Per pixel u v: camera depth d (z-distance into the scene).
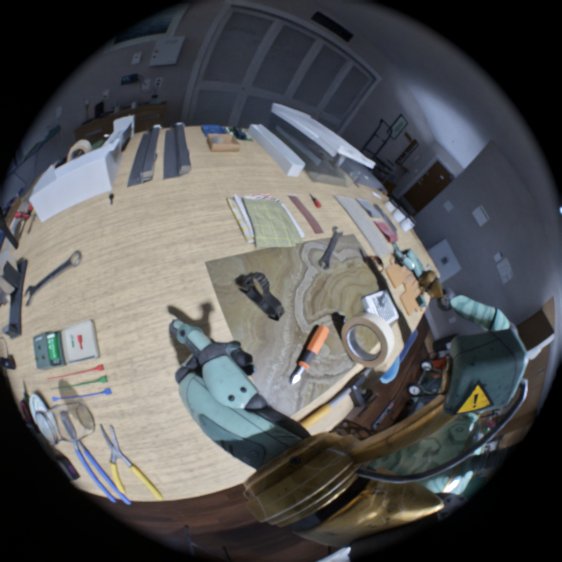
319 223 0.501
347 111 1.690
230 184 0.440
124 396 0.150
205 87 0.890
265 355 0.274
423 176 3.425
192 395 0.074
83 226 0.215
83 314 0.166
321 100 1.459
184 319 0.252
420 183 3.561
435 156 2.798
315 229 0.478
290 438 0.055
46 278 0.123
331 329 0.346
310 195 0.564
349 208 0.627
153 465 0.104
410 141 2.490
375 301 0.413
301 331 0.319
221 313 0.281
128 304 0.218
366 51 0.585
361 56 0.691
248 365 0.125
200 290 0.284
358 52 0.632
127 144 0.375
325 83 1.191
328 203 0.587
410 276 0.589
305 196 0.548
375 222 0.680
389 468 0.138
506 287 0.832
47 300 0.117
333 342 0.333
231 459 0.165
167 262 0.280
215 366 0.084
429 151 2.889
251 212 0.380
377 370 0.342
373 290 0.458
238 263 0.335
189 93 0.855
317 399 0.267
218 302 0.287
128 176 0.320
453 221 1.426
